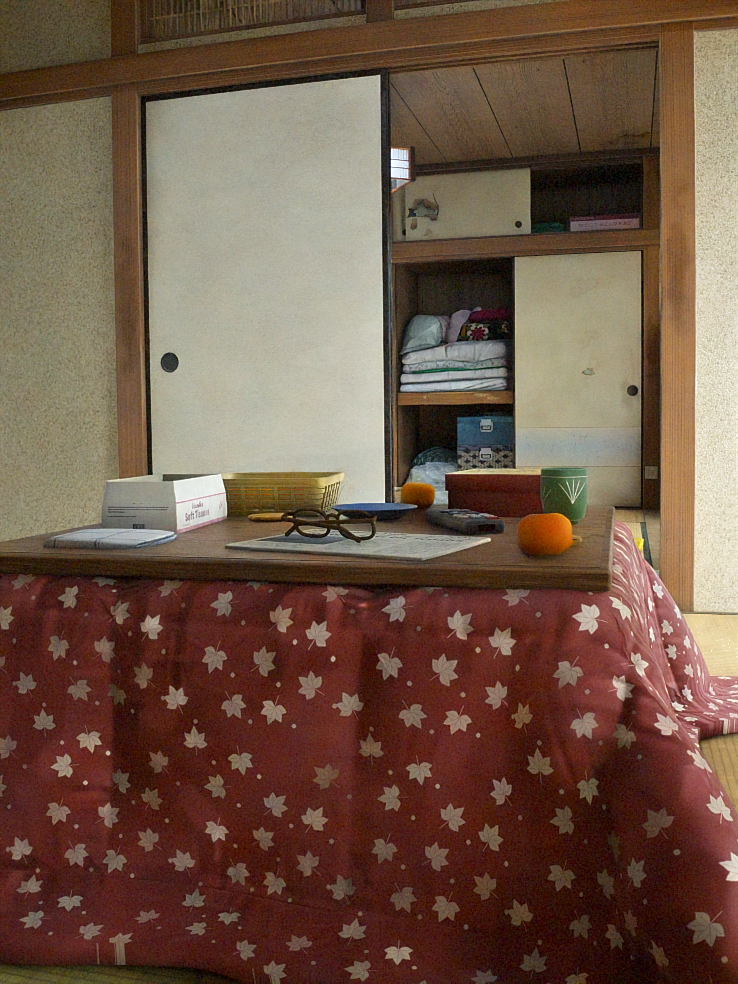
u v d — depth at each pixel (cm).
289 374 317.0
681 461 284.5
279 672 101.3
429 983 89.0
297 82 309.6
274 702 101.1
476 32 290.1
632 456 639.6
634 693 91.9
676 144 278.8
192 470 328.3
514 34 287.2
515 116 556.4
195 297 323.9
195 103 319.3
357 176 306.6
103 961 98.2
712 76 276.0
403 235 673.3
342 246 309.4
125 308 328.4
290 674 100.9
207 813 104.0
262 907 100.6
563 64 476.6
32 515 344.8
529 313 651.0
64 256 334.7
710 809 83.8
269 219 315.2
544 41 286.5
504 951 91.5
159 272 326.7
